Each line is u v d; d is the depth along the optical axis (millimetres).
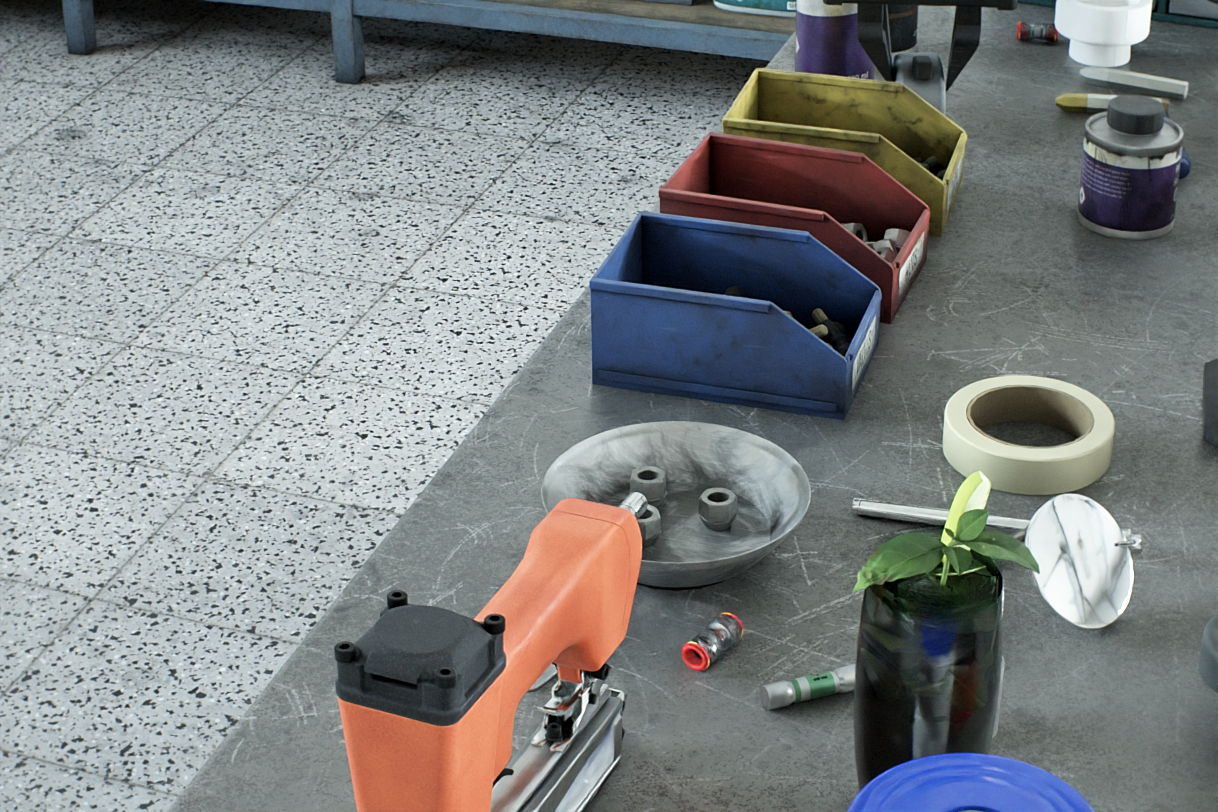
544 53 4298
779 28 3896
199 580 2739
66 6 4293
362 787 893
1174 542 1267
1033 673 1160
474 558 1259
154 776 2408
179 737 2468
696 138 3926
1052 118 1816
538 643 960
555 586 981
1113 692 1145
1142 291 1542
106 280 3464
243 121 4021
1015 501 1307
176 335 3301
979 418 1373
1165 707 1133
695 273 1487
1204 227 1634
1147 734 1114
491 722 900
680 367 1405
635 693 1150
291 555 2787
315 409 3105
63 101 4129
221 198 3727
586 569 999
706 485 1302
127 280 3463
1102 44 1893
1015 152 1754
